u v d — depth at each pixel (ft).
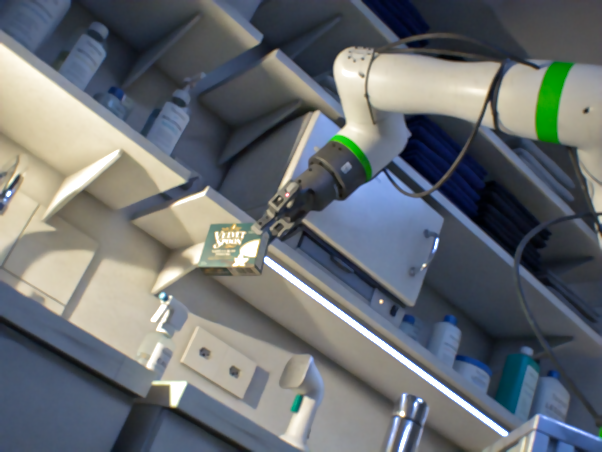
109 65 5.799
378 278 5.630
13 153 5.281
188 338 5.848
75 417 3.504
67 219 5.434
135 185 5.135
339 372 6.640
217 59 5.645
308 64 6.701
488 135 6.606
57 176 5.438
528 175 6.852
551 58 7.093
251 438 3.751
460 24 7.160
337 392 6.596
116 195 5.387
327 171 4.676
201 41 5.538
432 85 4.294
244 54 6.548
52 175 5.418
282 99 5.759
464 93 4.191
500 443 2.744
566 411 7.125
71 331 3.481
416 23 6.367
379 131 4.728
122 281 5.606
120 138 4.660
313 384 5.512
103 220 5.590
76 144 4.952
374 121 4.675
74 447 3.481
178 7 5.316
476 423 6.557
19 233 5.192
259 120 6.028
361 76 4.501
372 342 5.899
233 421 3.707
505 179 7.020
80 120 4.659
